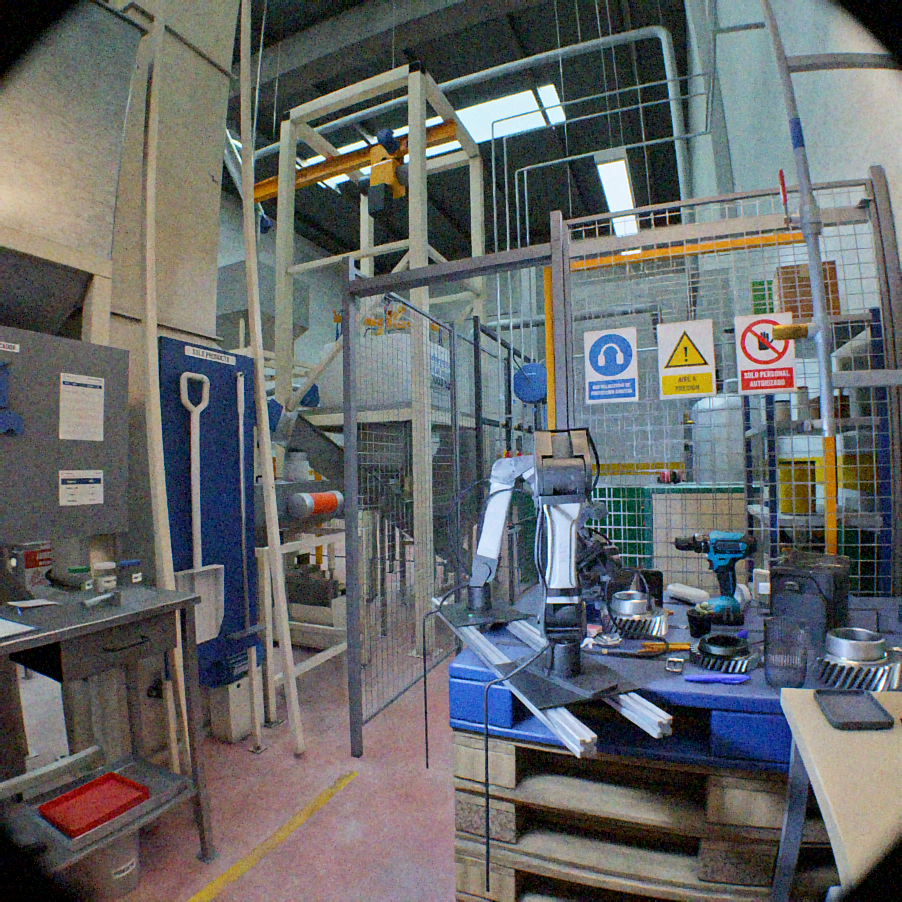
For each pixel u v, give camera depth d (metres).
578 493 0.829
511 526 3.920
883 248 1.454
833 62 0.775
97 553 1.653
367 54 7.006
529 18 7.321
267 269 5.866
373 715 2.331
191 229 2.381
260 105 7.975
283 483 2.837
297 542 2.737
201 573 1.979
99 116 1.631
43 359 1.452
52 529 1.466
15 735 1.628
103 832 1.218
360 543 3.293
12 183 1.372
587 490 0.829
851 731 0.631
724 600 1.281
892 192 1.416
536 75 8.632
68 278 1.617
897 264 1.433
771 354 1.584
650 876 0.926
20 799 1.602
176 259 2.305
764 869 0.840
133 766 1.596
